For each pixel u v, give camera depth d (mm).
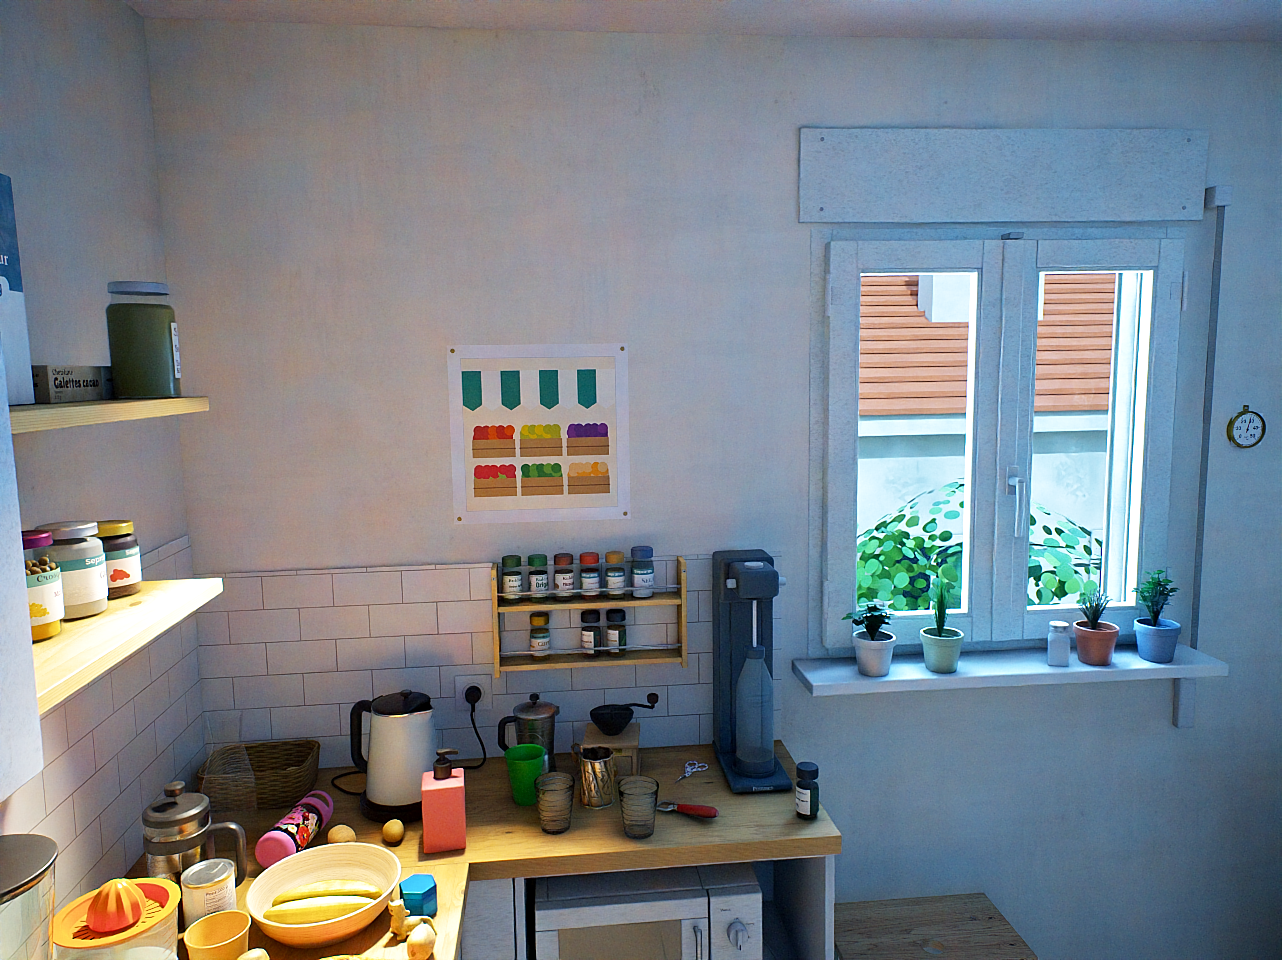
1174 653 2146
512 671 2060
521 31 1907
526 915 1773
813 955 1855
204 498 1951
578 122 1941
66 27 1531
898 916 2117
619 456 2035
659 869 1858
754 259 2016
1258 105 2098
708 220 1995
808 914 1882
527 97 1924
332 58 1874
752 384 2050
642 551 2001
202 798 1506
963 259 2020
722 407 2048
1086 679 2038
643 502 2055
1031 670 2038
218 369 1923
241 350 1923
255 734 2014
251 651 1991
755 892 1776
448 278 1951
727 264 2011
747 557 1970
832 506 2056
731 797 1868
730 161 1985
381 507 1993
